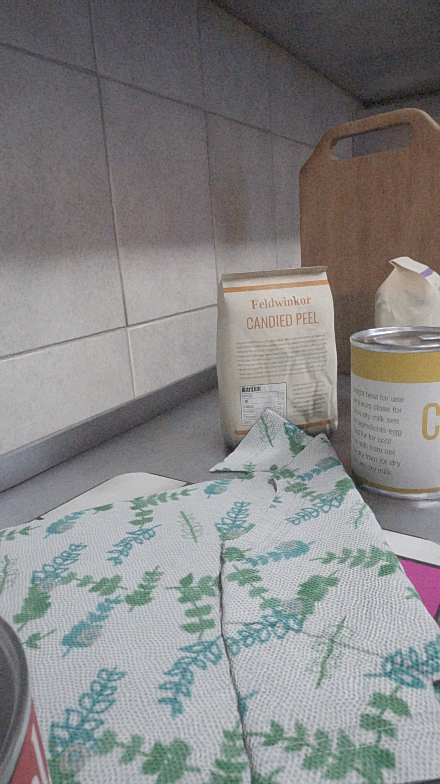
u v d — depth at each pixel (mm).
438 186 589
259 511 371
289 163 910
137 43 557
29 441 479
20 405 467
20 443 470
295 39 814
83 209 512
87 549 338
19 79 438
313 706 209
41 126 461
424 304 484
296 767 185
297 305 458
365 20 758
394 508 372
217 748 196
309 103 964
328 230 709
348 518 337
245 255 800
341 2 694
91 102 509
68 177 492
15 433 465
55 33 465
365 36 819
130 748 198
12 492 442
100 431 540
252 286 460
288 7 699
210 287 722
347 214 682
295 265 966
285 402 475
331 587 279
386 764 185
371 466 393
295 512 363
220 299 486
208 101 681
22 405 469
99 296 540
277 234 890
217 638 252
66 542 348
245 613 265
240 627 256
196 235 683
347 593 271
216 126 702
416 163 601
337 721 201
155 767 190
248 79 765
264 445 482
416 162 601
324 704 209
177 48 617
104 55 518
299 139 938
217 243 728
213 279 727
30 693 93
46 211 474
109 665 240
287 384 471
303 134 951
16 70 434
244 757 192
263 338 458
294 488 402
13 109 435
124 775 188
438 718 201
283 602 271
